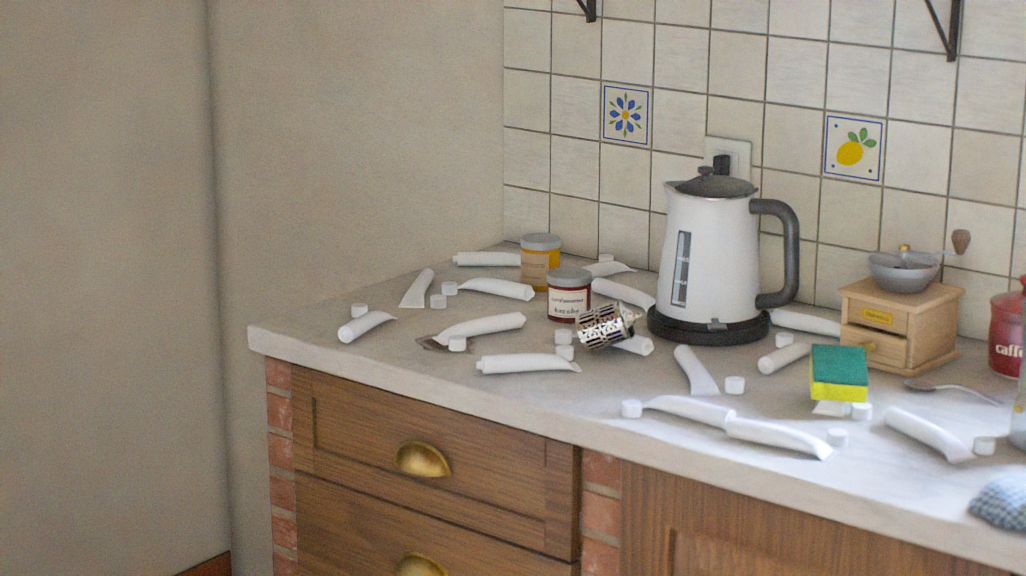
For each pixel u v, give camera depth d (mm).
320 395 2477
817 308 2613
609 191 2815
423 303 2614
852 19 2475
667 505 2127
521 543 2296
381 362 2365
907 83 2444
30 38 3024
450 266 2826
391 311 2588
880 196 2511
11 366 3117
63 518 3278
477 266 2827
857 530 1963
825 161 2553
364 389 2418
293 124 3254
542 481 2258
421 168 3076
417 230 3116
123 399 3345
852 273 2569
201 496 3562
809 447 2039
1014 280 2411
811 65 2533
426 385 2317
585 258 2877
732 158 2645
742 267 2429
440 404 2309
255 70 3286
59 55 3079
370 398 2414
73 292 3200
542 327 2516
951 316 2365
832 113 2530
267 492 3545
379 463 2444
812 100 2545
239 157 3369
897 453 2054
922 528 1891
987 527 1852
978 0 2353
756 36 2579
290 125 3260
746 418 2163
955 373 2331
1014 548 1827
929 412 2187
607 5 2735
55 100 3090
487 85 2938
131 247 3292
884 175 2504
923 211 2474
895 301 2304
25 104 3040
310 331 2493
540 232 2925
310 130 3229
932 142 2441
